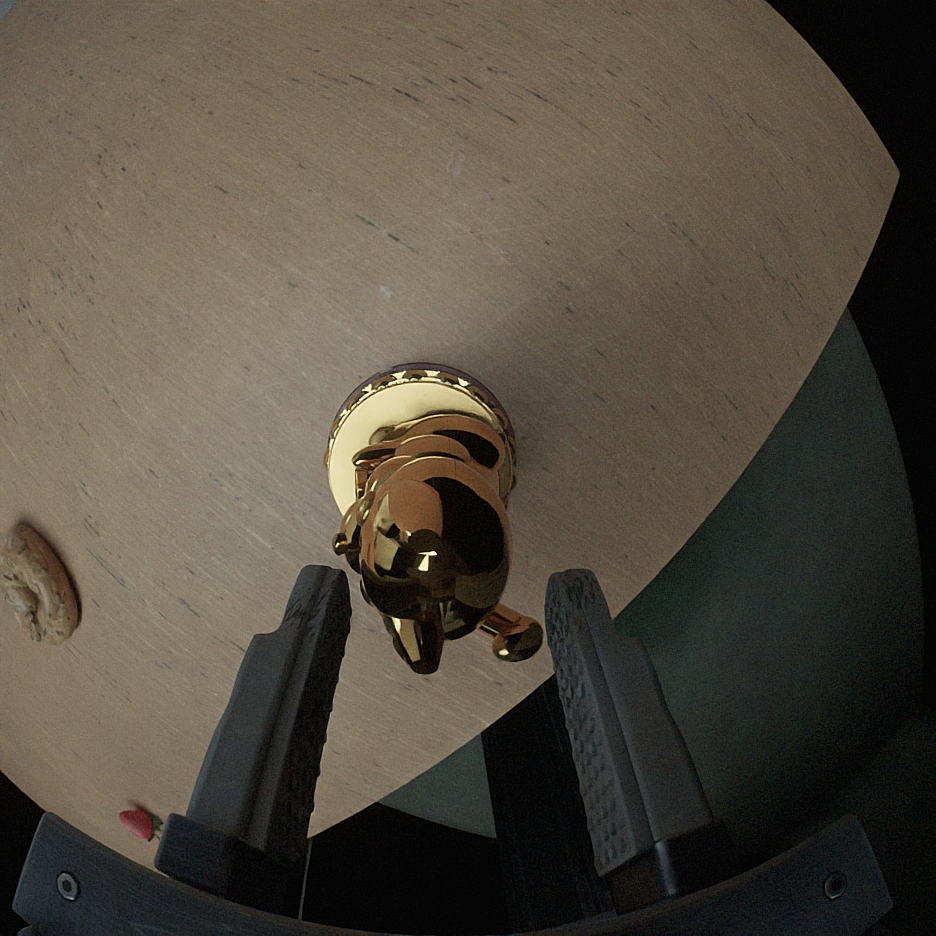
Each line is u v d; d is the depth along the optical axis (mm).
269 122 134
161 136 126
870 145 145
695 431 189
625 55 134
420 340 169
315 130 139
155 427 166
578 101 143
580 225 161
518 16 126
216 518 180
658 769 51
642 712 63
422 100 139
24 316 137
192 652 199
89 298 144
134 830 222
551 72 138
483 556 83
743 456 195
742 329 178
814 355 184
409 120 142
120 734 219
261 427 171
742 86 138
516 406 179
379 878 983
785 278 172
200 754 224
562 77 139
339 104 136
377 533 84
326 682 81
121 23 85
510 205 156
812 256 169
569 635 84
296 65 126
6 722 221
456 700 219
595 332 173
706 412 187
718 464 195
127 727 216
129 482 171
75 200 126
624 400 182
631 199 158
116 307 148
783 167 154
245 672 66
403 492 80
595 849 52
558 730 605
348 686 211
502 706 223
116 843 299
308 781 58
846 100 134
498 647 102
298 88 130
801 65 128
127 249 141
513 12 125
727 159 153
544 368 176
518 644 101
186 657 200
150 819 248
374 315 164
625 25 128
